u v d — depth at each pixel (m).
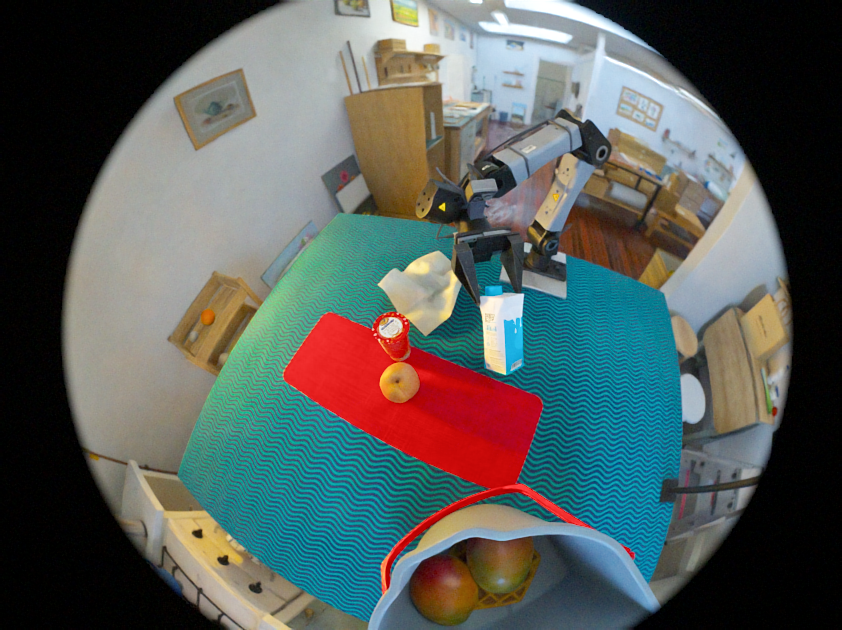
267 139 0.940
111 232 0.354
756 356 0.529
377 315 0.609
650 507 0.309
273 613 0.274
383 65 1.372
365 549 0.340
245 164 0.899
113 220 0.343
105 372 0.422
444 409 0.480
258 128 0.843
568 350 0.531
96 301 0.355
